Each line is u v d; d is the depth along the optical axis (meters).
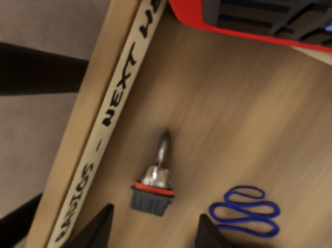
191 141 0.150
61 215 0.140
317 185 0.139
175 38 0.140
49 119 0.360
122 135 0.161
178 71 0.143
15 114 0.372
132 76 0.137
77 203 0.160
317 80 0.127
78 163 0.125
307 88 0.129
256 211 0.150
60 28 0.325
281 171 0.142
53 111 0.355
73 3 0.313
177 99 0.147
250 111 0.138
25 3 0.329
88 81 0.109
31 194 0.399
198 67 0.140
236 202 0.152
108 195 0.173
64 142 0.119
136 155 0.161
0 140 0.390
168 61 0.143
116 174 0.168
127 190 0.169
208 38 0.135
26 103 0.363
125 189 0.169
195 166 0.153
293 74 0.129
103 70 0.107
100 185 0.173
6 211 0.421
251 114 0.139
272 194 0.146
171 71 0.144
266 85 0.134
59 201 0.129
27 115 0.368
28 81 0.105
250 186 0.148
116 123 0.155
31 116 0.366
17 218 0.181
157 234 0.171
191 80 0.142
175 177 0.158
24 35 0.340
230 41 0.133
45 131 0.366
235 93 0.138
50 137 0.366
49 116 0.359
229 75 0.137
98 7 0.307
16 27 0.340
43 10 0.325
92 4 0.308
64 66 0.130
